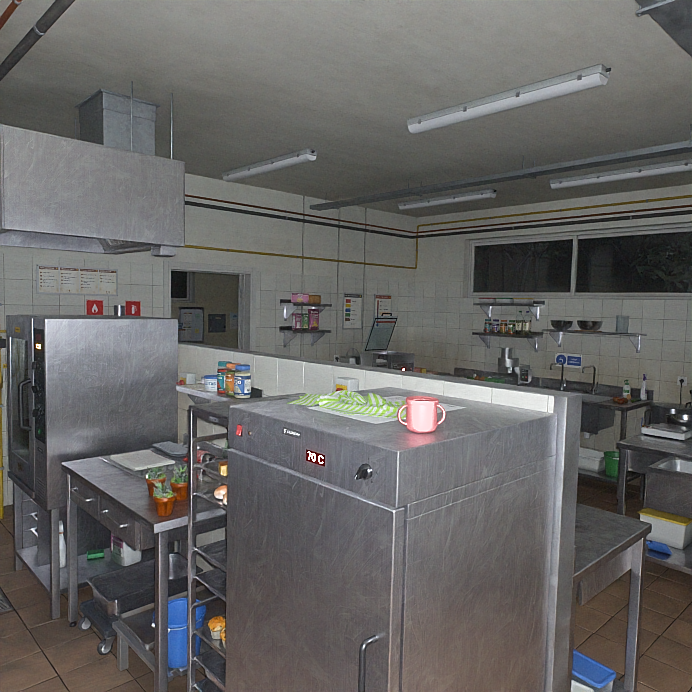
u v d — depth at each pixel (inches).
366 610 52.91
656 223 223.76
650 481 130.34
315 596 58.26
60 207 116.89
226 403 88.49
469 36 102.42
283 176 218.40
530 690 69.62
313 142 171.69
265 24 99.87
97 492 104.59
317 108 141.90
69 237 156.63
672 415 170.82
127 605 114.99
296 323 250.37
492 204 265.96
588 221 235.57
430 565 53.96
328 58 113.00
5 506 182.39
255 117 149.94
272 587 63.71
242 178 208.25
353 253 279.77
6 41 109.01
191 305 376.92
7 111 150.04
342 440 54.82
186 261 219.65
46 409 120.63
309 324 256.73
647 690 105.94
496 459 60.71
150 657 99.32
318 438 57.40
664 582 148.59
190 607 87.84
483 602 60.86
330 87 128.02
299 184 232.23
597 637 122.75
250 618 67.14
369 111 143.15
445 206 274.23
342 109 142.18
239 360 121.34
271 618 64.03
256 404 70.78
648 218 225.82
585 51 107.20
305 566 59.30
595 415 215.50
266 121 153.01
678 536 151.44
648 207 225.70
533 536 67.49
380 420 62.68
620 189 226.69
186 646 96.47
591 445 244.94
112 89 132.51
